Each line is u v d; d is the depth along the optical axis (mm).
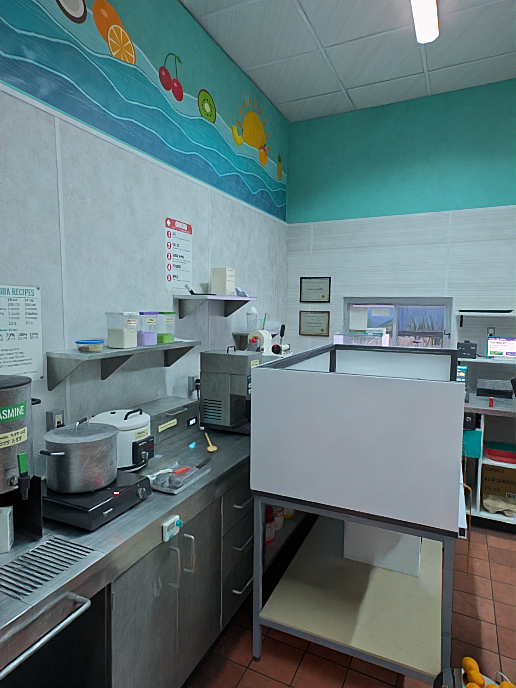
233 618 2266
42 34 1804
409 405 1641
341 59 3152
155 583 1532
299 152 4198
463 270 3675
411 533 1695
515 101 3433
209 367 2523
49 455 1452
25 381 1288
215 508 1887
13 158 1711
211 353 2508
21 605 1084
